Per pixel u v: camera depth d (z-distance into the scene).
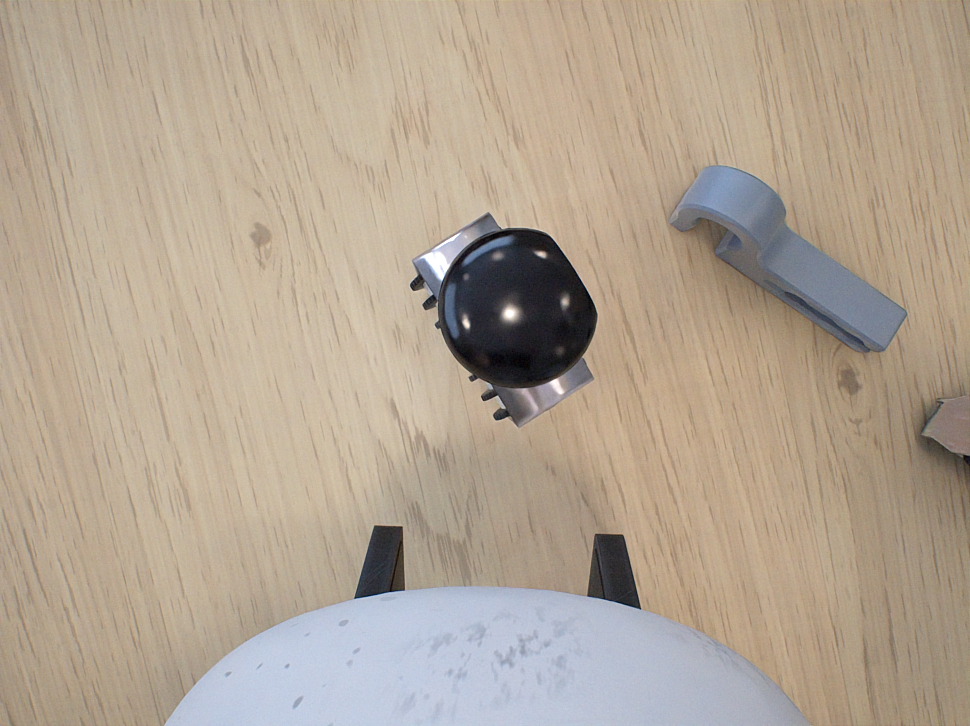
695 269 0.234
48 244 0.222
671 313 0.234
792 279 0.219
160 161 0.224
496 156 0.230
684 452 0.234
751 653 0.236
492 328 0.130
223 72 0.225
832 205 0.237
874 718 0.239
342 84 0.227
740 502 0.235
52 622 0.223
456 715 0.054
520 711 0.054
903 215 0.238
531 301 0.130
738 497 0.235
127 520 0.224
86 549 0.223
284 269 0.226
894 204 0.238
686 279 0.234
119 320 0.223
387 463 0.228
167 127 0.224
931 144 0.238
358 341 0.228
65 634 0.223
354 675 0.059
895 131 0.238
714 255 0.234
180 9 0.224
